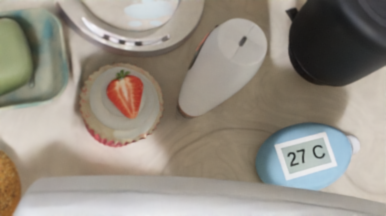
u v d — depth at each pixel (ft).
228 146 1.919
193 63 1.522
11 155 1.691
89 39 1.822
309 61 1.895
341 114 2.078
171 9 1.952
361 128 2.093
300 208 0.288
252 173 1.927
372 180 2.065
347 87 2.109
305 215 0.283
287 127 1.939
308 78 2.039
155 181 0.296
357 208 0.299
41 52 1.760
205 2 1.998
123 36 1.842
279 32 2.066
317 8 1.740
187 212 0.274
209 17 1.991
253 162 1.936
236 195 0.290
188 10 1.932
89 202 0.275
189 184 0.296
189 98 1.647
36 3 1.804
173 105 1.887
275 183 1.881
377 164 2.085
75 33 1.828
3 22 1.603
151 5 1.930
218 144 1.910
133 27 1.896
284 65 2.045
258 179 1.930
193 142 1.884
